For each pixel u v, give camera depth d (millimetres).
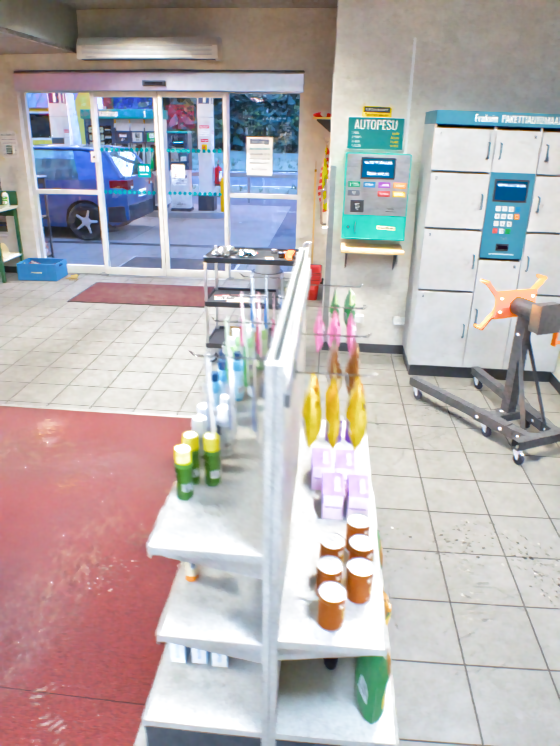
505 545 2591
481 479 3088
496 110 4031
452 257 3972
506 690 1899
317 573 1582
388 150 4184
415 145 4173
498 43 3866
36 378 4201
